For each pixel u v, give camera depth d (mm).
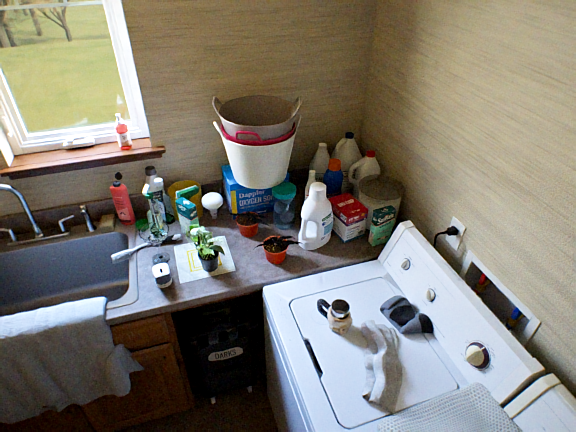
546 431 1008
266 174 1655
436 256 1412
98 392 1607
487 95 1215
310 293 1504
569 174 1006
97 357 1492
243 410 2060
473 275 1479
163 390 1778
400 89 1650
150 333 1528
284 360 1362
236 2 1518
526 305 1219
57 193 1738
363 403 1169
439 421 1118
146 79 1579
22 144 1674
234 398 2111
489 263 1341
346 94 1904
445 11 1317
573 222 1020
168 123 1713
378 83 1806
